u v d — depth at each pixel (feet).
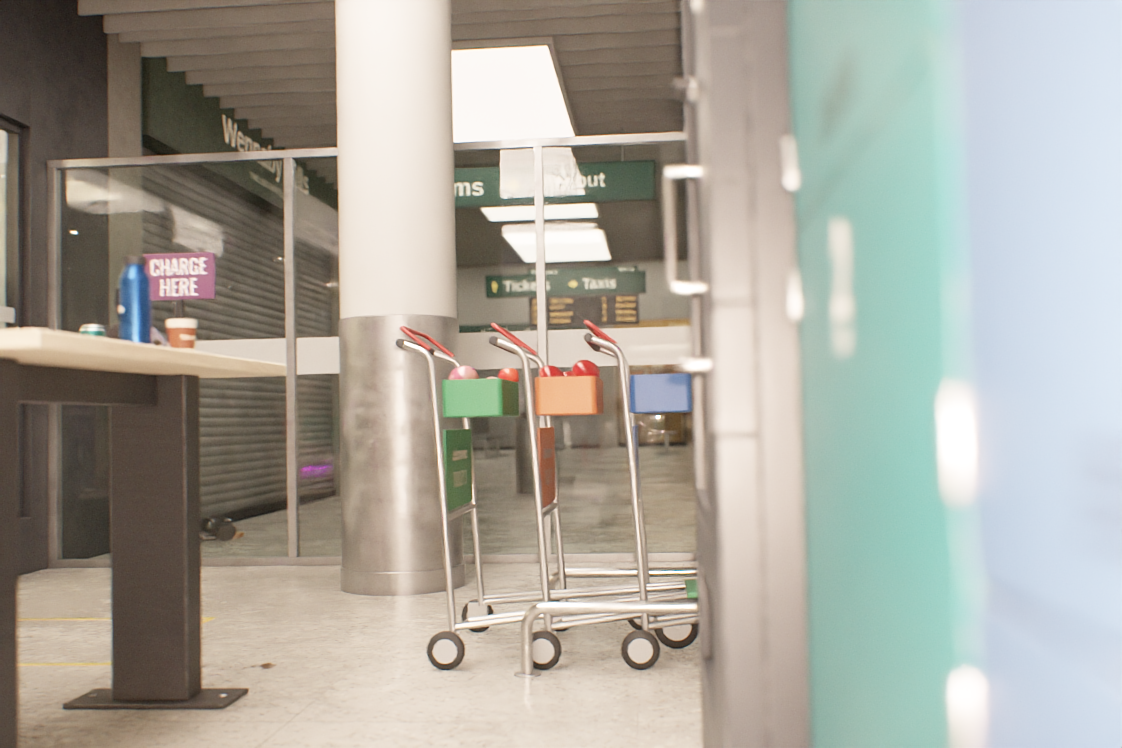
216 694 9.881
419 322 15.890
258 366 9.855
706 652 6.720
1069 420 1.298
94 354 7.014
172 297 10.548
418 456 15.788
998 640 1.595
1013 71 1.464
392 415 15.732
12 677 7.094
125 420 9.840
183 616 9.722
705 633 6.725
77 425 20.762
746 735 4.178
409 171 15.961
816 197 3.254
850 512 2.802
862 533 2.644
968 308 1.703
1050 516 1.369
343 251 16.263
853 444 2.734
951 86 1.791
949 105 1.793
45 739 8.733
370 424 15.781
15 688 7.124
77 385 8.473
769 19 4.275
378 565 15.673
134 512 9.799
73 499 20.552
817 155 3.198
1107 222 1.175
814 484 3.437
